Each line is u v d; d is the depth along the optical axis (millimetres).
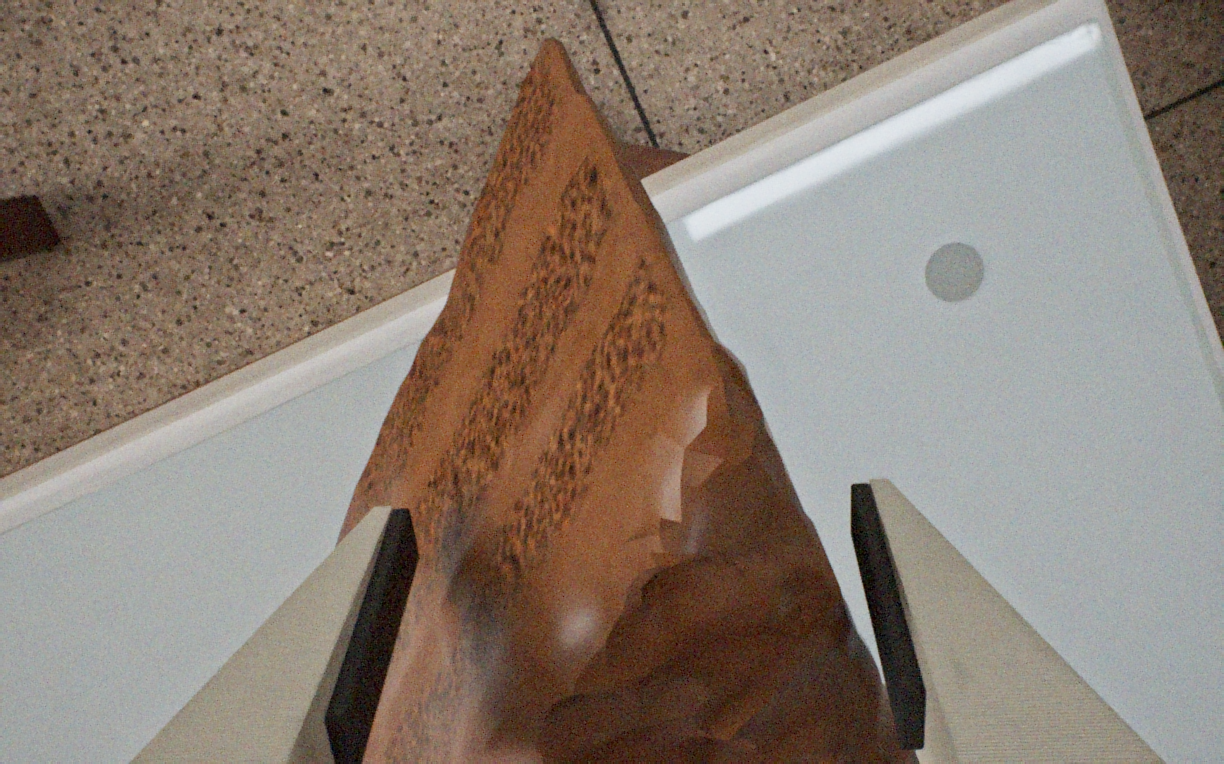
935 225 244
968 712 97
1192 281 251
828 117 239
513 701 113
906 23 971
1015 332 250
